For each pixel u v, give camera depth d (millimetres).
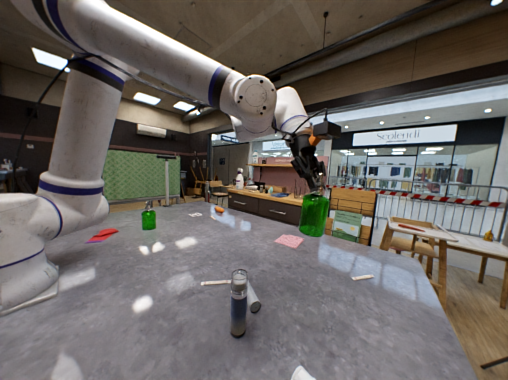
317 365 312
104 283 500
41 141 3741
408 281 583
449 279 1748
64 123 471
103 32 333
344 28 2174
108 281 510
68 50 2820
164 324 381
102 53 405
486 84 1961
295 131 446
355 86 2659
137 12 2072
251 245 824
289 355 329
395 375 299
